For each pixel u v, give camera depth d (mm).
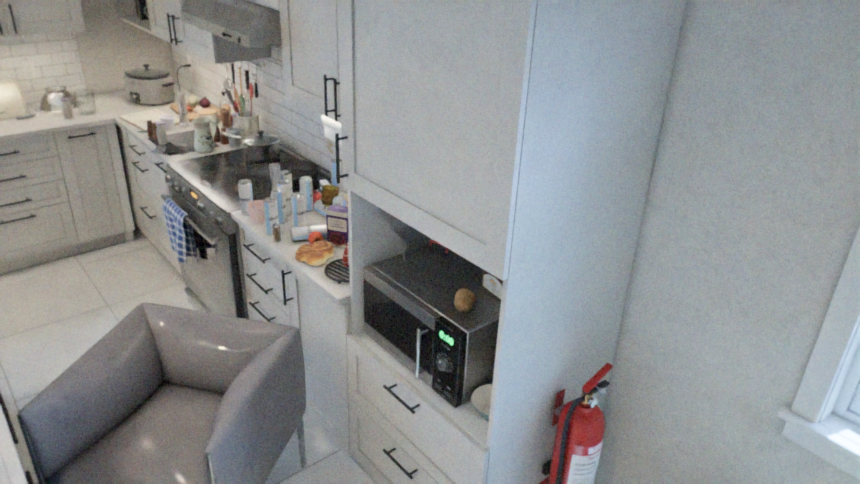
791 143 1636
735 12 1656
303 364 2624
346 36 1946
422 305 2131
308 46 2693
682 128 1855
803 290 1712
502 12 1458
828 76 1531
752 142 1712
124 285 4114
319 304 2614
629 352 2228
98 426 2302
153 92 4366
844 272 1606
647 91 1787
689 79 1800
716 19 1698
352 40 1932
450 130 1705
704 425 2069
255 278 3071
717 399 2006
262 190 3232
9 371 3350
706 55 1745
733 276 1856
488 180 1643
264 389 2277
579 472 2062
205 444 2053
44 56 4327
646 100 1801
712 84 1753
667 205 1960
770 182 1703
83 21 4112
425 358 2175
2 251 4063
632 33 1645
